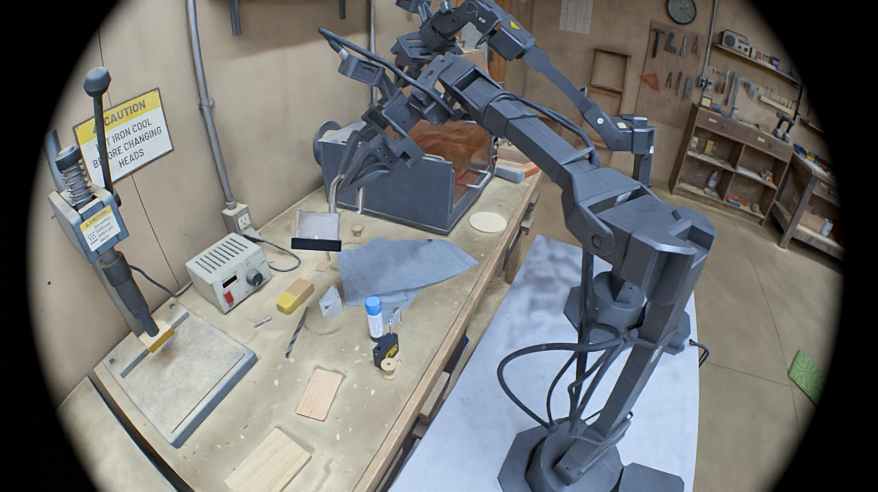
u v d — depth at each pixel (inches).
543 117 130.32
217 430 18.55
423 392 22.03
